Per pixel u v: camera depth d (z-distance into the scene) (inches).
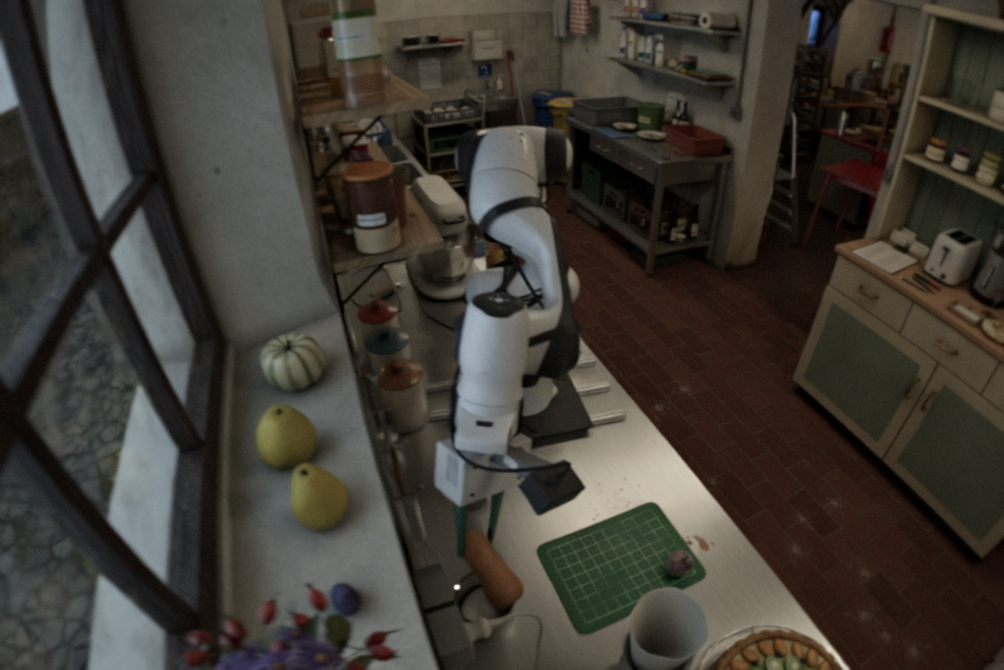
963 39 61.77
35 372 11.79
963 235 69.53
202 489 22.99
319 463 28.38
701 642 24.76
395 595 21.97
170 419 23.15
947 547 68.17
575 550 40.60
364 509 25.87
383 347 53.09
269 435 26.17
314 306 39.44
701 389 104.28
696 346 115.87
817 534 74.49
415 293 73.45
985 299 65.50
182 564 19.53
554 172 36.04
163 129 26.61
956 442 65.27
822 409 95.93
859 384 83.22
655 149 129.64
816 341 91.48
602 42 166.21
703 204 143.78
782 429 93.83
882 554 69.60
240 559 23.20
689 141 124.26
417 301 71.73
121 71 22.30
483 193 30.97
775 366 109.02
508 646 34.34
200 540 20.64
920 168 77.28
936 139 68.97
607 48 164.67
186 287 30.65
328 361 35.84
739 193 128.75
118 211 20.67
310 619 12.40
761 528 76.74
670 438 93.98
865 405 82.64
